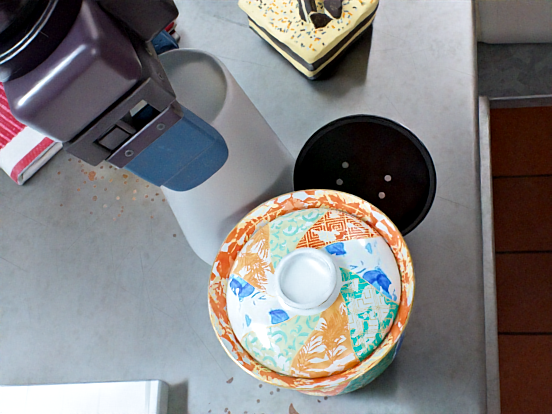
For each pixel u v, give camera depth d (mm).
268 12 612
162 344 576
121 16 403
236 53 654
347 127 540
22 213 639
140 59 401
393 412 527
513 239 1674
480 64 1529
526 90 1491
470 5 628
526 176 1719
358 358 468
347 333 468
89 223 623
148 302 589
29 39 371
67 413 551
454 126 593
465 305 543
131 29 411
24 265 621
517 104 1508
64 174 644
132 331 584
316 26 592
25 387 564
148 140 422
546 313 1607
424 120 599
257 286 487
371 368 489
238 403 549
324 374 470
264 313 480
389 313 472
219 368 561
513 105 1512
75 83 379
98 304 597
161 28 417
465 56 612
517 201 1702
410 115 603
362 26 614
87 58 373
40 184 645
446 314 544
